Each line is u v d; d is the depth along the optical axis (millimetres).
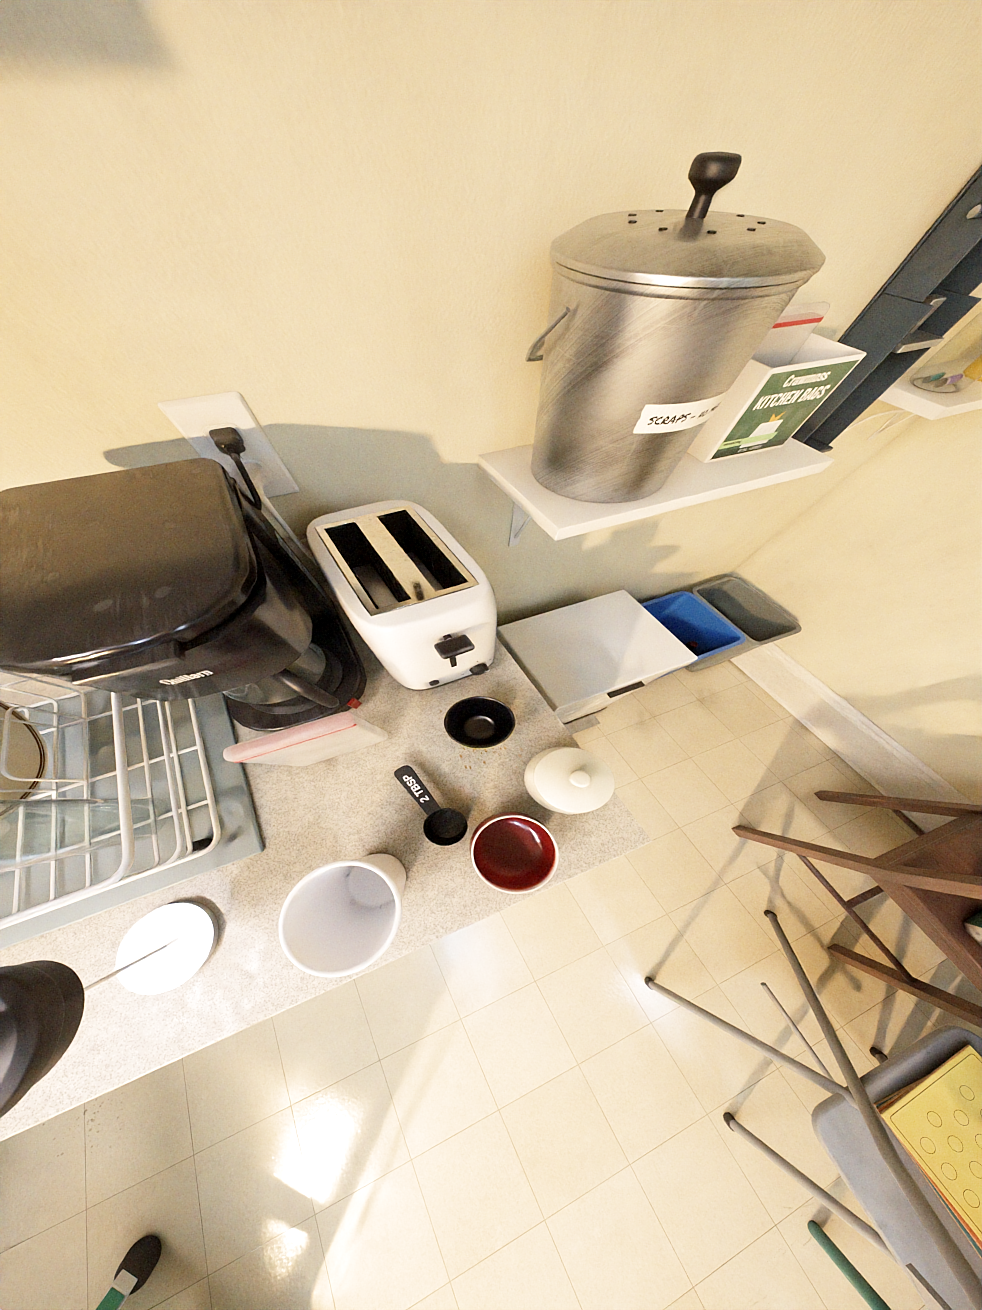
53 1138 812
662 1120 831
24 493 251
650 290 220
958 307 435
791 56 240
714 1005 935
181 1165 793
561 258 236
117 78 173
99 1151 802
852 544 957
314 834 362
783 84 251
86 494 251
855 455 803
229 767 391
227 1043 893
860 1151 534
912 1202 425
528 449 452
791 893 1065
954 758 1002
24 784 342
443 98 209
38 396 264
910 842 808
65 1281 716
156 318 249
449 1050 889
